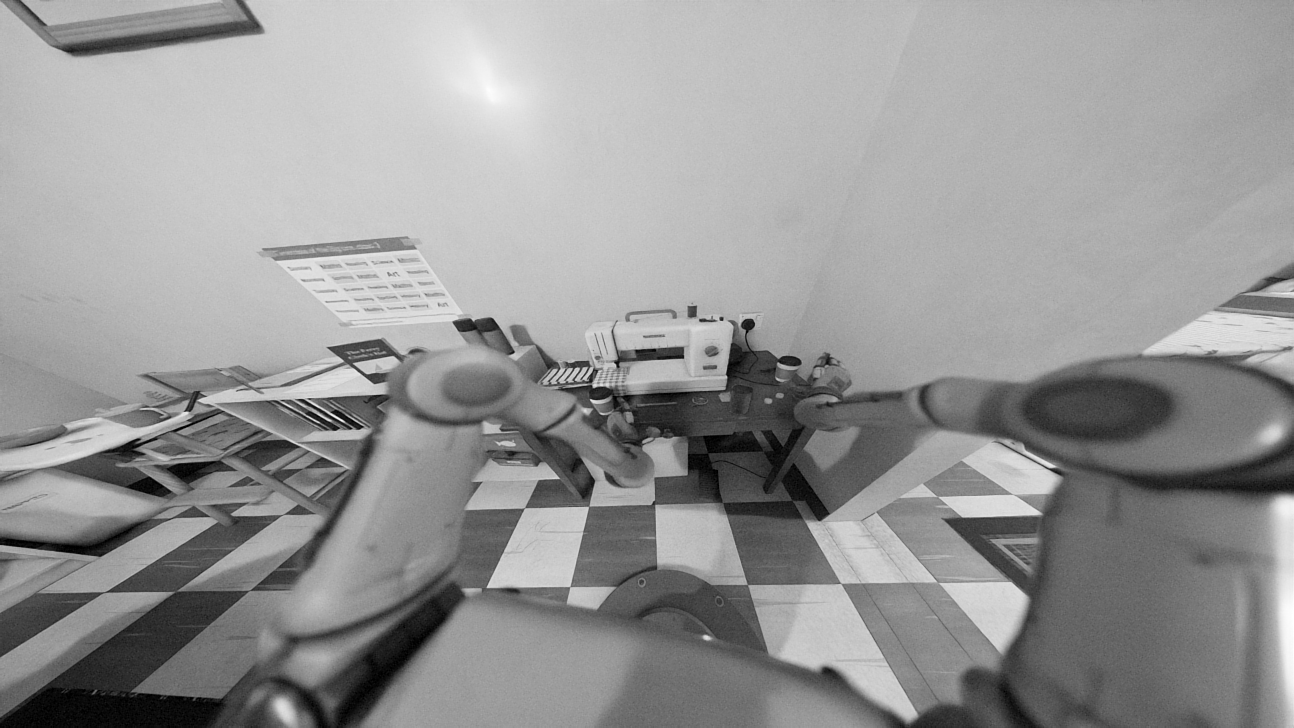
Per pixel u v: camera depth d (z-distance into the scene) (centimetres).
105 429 75.0
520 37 47.7
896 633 64.5
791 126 56.3
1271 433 9.0
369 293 84.1
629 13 45.9
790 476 109.5
